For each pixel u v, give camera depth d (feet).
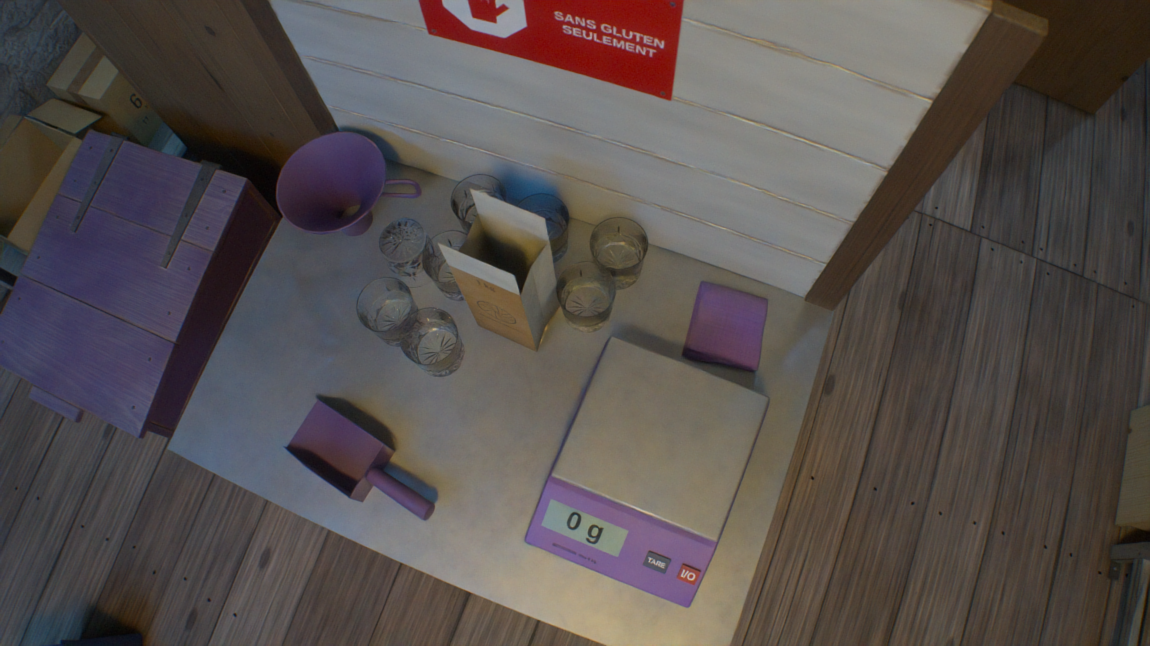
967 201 7.034
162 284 4.196
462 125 3.293
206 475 6.164
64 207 4.360
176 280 4.197
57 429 6.291
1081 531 5.953
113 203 4.343
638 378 3.212
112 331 4.146
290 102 4.230
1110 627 5.666
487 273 2.794
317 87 3.410
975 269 6.806
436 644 5.725
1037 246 6.874
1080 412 6.315
